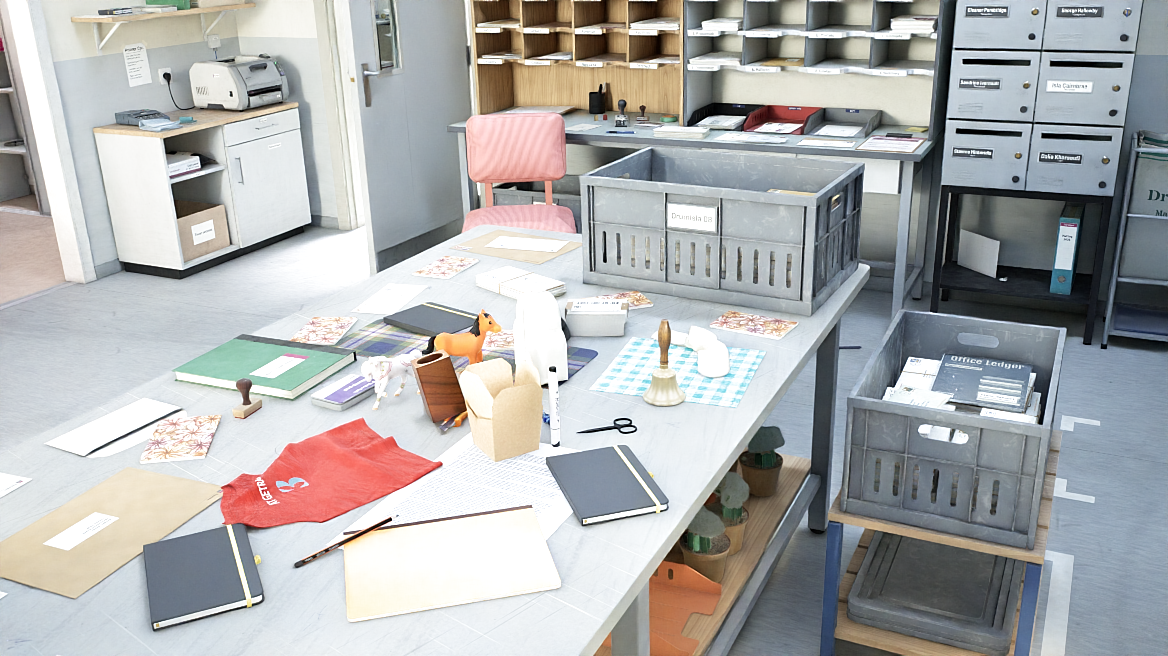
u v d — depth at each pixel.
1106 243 4.463
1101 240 4.108
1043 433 2.092
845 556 2.893
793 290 2.436
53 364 4.382
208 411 2.034
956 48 4.124
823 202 2.417
